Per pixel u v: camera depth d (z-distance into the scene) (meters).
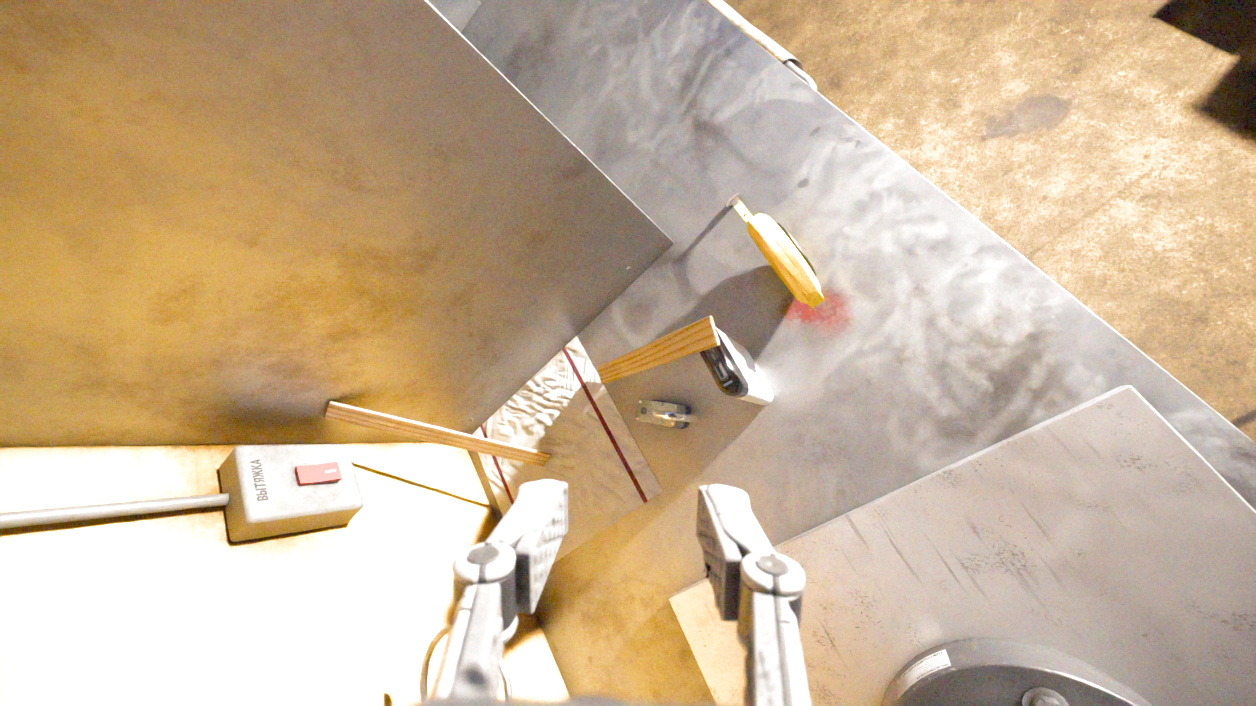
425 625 0.465
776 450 0.458
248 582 0.378
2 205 0.222
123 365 0.318
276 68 0.233
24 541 0.301
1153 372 0.333
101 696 0.285
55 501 0.324
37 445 0.333
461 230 0.373
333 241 0.324
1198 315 0.908
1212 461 0.313
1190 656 0.297
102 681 0.289
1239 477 0.307
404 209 0.332
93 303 0.277
